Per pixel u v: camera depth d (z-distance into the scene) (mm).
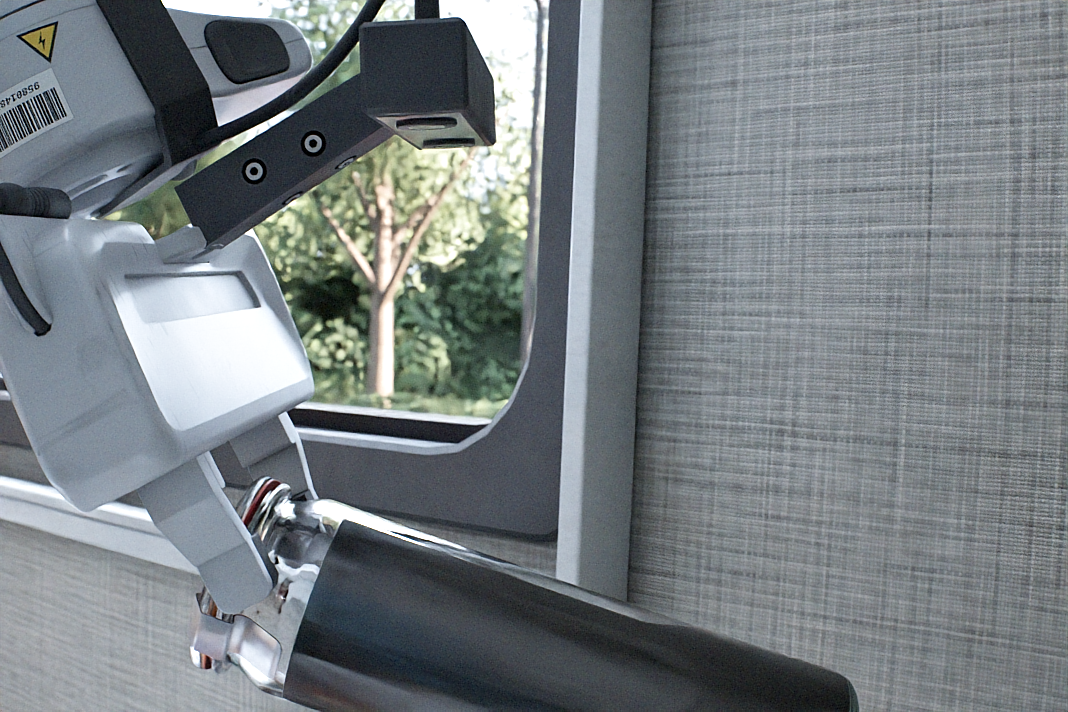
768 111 621
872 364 583
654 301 662
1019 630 533
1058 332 526
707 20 644
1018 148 539
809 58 606
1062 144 526
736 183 632
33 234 357
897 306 575
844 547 589
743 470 626
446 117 387
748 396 625
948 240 560
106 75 403
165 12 419
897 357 575
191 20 438
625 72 649
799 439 606
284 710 849
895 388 575
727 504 631
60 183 407
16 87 393
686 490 647
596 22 636
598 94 635
